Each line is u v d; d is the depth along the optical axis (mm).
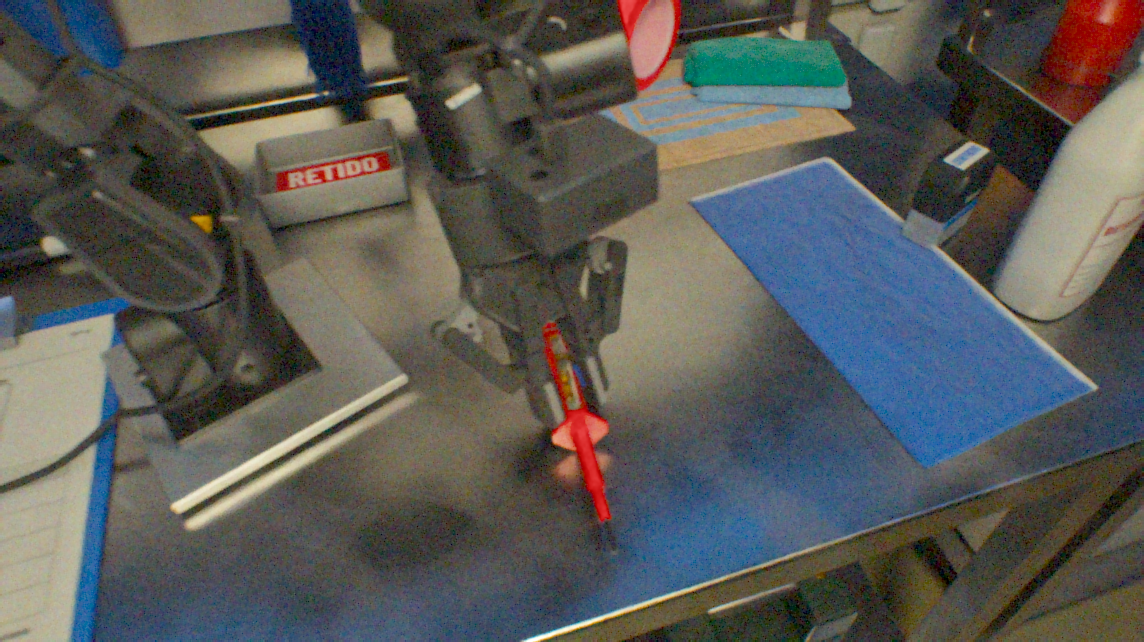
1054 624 1234
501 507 450
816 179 665
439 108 373
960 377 506
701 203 646
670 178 676
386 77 809
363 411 502
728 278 583
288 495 458
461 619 403
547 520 443
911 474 458
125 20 647
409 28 333
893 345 528
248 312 441
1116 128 449
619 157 328
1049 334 535
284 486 463
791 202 643
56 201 360
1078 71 762
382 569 424
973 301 556
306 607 409
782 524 437
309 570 424
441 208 400
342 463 474
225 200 419
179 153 427
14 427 493
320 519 447
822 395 502
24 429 492
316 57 643
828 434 480
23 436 488
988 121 890
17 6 545
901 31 1127
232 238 427
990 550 724
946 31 1153
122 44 659
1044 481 464
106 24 593
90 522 445
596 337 469
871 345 529
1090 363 515
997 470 459
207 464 459
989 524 1092
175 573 425
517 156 336
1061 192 483
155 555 433
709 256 602
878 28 1087
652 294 573
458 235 402
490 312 425
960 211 579
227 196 419
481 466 470
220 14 667
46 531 440
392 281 590
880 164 684
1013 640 1218
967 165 554
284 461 476
